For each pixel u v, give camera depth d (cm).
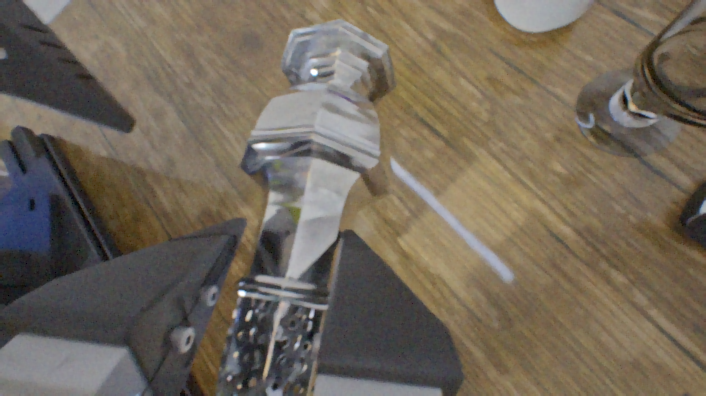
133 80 36.8
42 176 31.2
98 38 39.7
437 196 25.9
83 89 7.2
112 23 39.6
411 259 25.5
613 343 21.3
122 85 37.1
